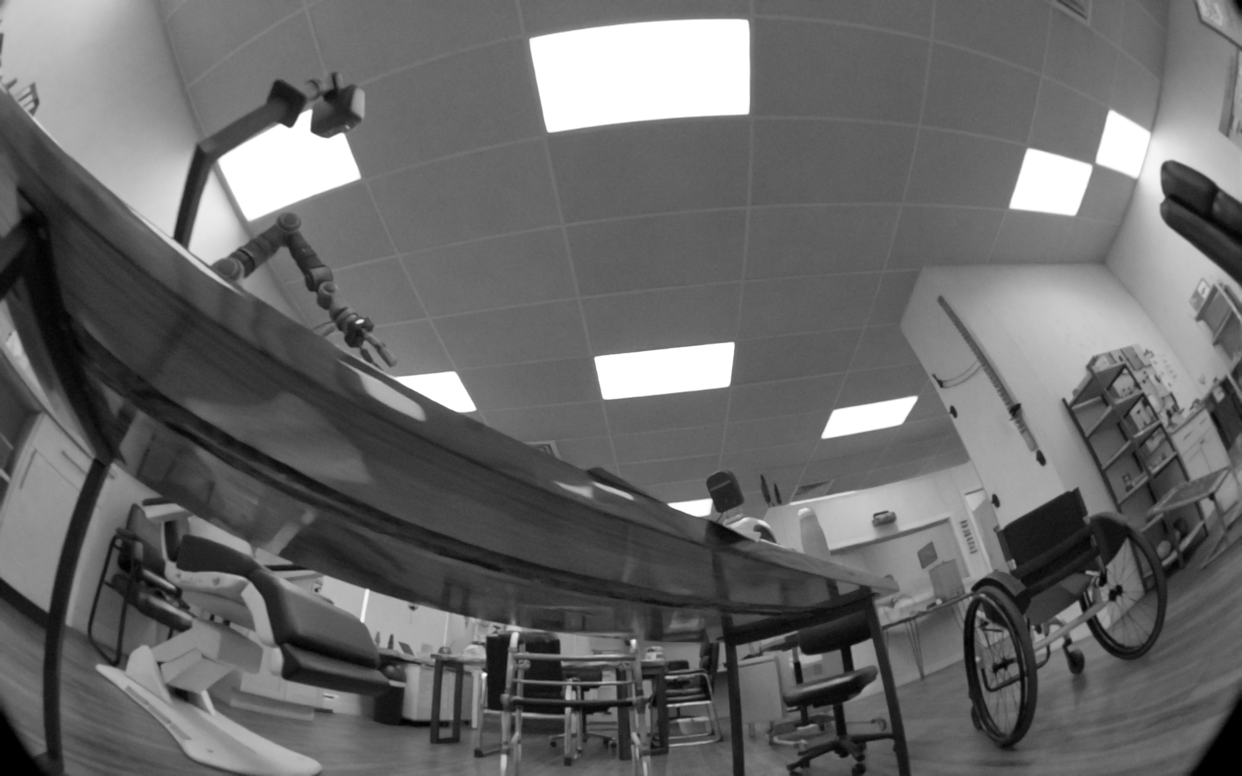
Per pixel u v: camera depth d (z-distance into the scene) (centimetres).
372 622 345.6
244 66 161.5
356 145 218.2
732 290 315.8
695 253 291.7
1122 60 118.9
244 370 26.7
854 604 117.5
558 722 436.2
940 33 166.3
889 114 212.1
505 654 242.1
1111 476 141.4
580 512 43.9
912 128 216.7
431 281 298.5
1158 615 35.0
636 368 373.2
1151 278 202.5
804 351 366.5
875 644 104.2
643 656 537.1
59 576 19.7
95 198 15.1
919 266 298.1
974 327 243.8
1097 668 58.0
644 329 341.6
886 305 328.7
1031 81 170.4
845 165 240.9
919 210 261.2
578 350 356.0
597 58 196.7
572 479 43.6
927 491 454.9
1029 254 281.5
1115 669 45.3
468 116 215.7
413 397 34.6
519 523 46.0
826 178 248.6
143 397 29.3
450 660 262.8
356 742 155.7
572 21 181.4
